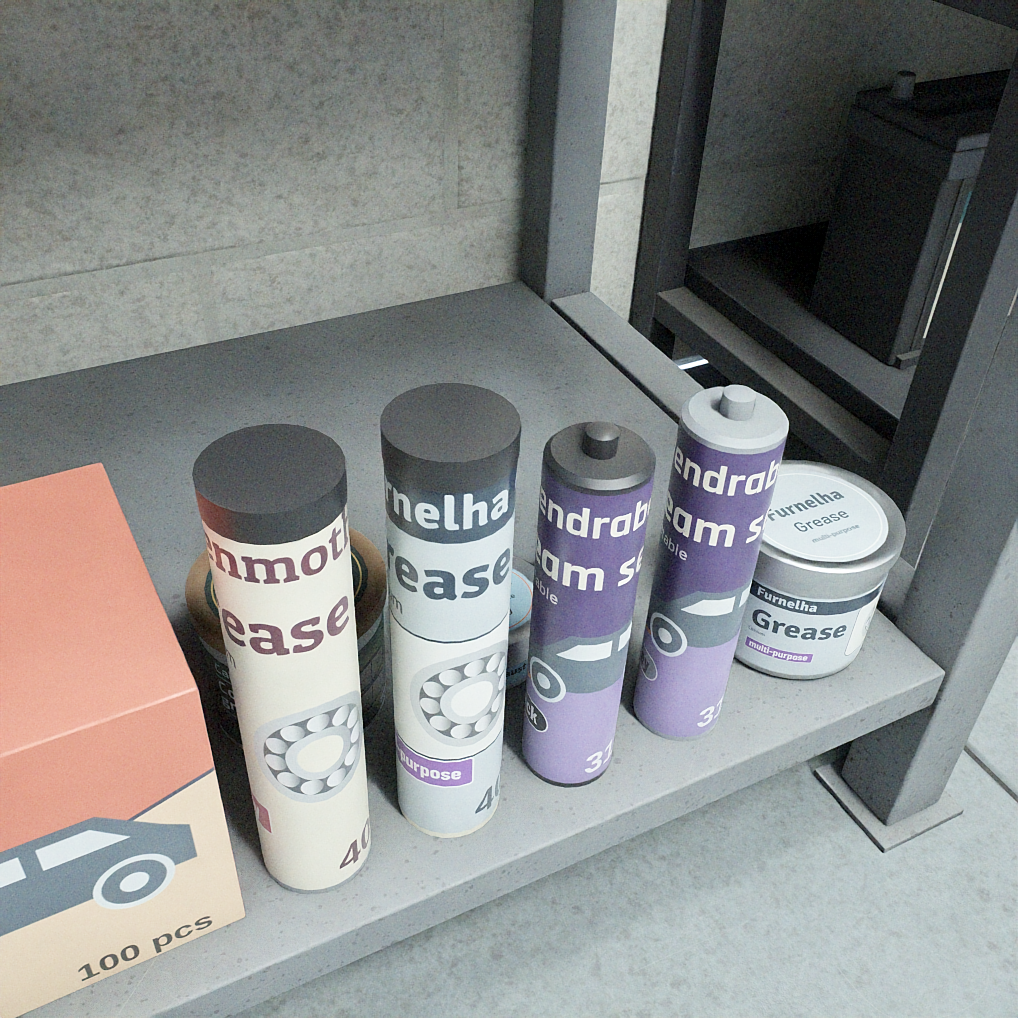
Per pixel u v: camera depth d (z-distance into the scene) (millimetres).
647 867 721
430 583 438
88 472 508
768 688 635
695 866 723
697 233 1118
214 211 867
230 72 811
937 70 1142
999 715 837
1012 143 677
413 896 521
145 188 831
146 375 869
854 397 917
